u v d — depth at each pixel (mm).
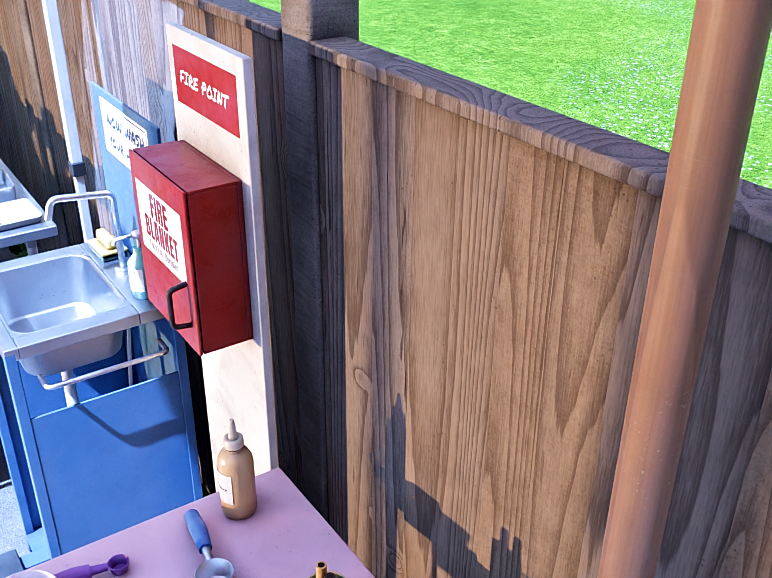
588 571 1173
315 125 1474
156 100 2106
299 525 1463
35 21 2854
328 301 1615
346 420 1679
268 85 1589
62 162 3069
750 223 809
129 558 1396
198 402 2461
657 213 915
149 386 2008
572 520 1183
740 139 456
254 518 1477
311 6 1381
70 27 2537
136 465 2078
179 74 1522
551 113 1070
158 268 1576
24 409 1852
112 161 2089
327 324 1643
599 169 948
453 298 1264
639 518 578
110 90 2376
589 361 1069
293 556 1402
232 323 1521
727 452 927
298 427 1915
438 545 1499
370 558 1775
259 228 1437
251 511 1472
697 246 483
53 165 3169
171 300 1457
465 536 1429
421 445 1466
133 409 2009
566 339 1088
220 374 1768
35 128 3278
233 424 1404
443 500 1445
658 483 563
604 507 1112
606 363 1049
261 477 1567
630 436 558
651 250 935
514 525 1303
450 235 1245
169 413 2071
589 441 1112
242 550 1413
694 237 480
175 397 2062
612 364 1028
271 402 1604
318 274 1607
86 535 2078
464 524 1420
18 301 2123
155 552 1407
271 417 1619
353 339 1570
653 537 587
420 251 1308
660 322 512
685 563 1021
